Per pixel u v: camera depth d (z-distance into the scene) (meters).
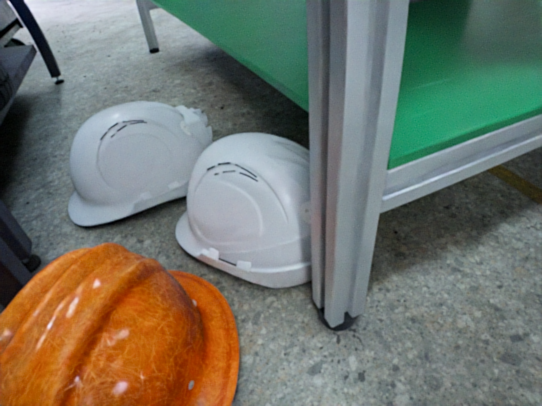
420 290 0.435
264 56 0.482
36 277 0.308
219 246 0.454
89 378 0.254
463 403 0.326
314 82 0.231
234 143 0.449
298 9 0.732
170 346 0.305
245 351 0.395
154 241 0.552
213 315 0.415
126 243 0.555
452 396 0.332
